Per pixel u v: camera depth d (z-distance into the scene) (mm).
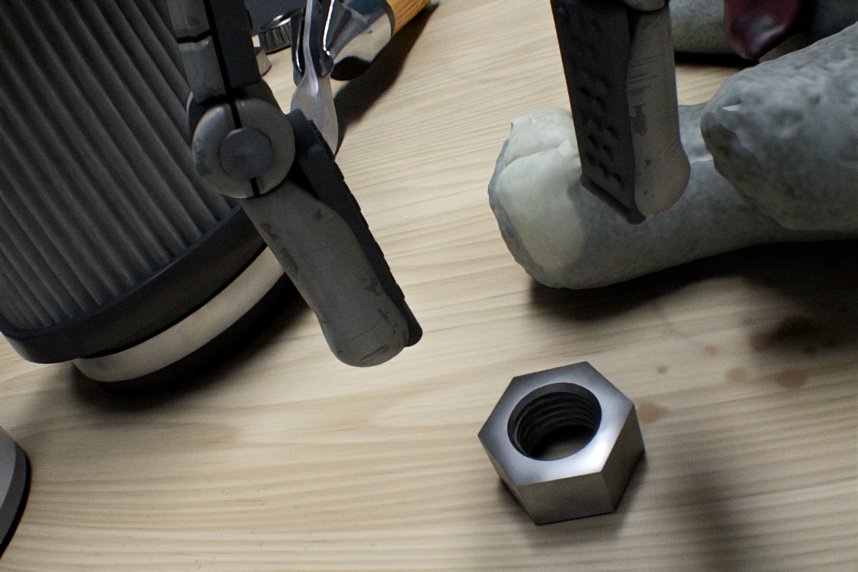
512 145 166
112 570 172
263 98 72
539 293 195
